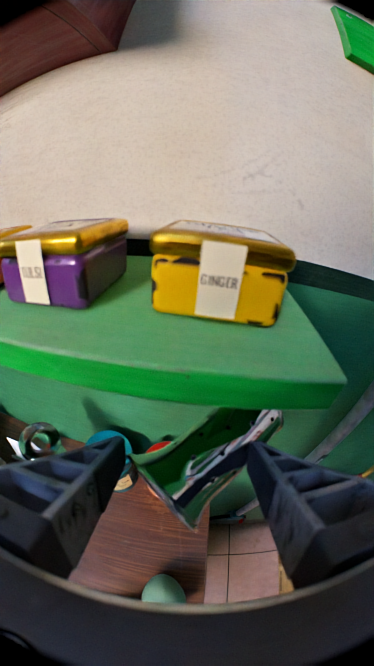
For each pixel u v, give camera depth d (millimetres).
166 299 90
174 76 92
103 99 102
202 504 77
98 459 70
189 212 157
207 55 77
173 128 120
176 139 126
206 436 97
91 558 188
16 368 78
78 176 141
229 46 68
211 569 589
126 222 115
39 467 57
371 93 64
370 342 207
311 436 313
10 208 152
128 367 70
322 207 143
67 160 132
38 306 94
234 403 76
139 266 152
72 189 147
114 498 290
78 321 86
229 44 66
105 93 98
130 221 163
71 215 160
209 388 73
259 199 147
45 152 125
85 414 315
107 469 71
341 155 114
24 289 86
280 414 111
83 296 88
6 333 73
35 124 106
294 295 188
